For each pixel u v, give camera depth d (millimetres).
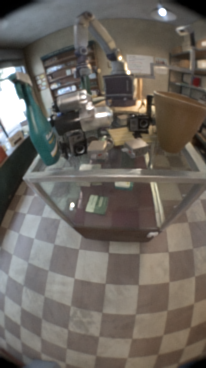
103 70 1708
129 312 571
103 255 944
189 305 466
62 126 363
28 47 896
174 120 188
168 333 322
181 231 960
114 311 594
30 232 1139
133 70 1624
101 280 797
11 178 1491
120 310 595
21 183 1718
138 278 769
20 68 1226
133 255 909
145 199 739
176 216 417
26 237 1098
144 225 630
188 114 158
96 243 1024
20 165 1683
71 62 1461
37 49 1036
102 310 609
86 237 908
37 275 822
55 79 1785
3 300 535
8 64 828
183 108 153
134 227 636
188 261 756
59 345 295
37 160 355
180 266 750
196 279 616
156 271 778
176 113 172
